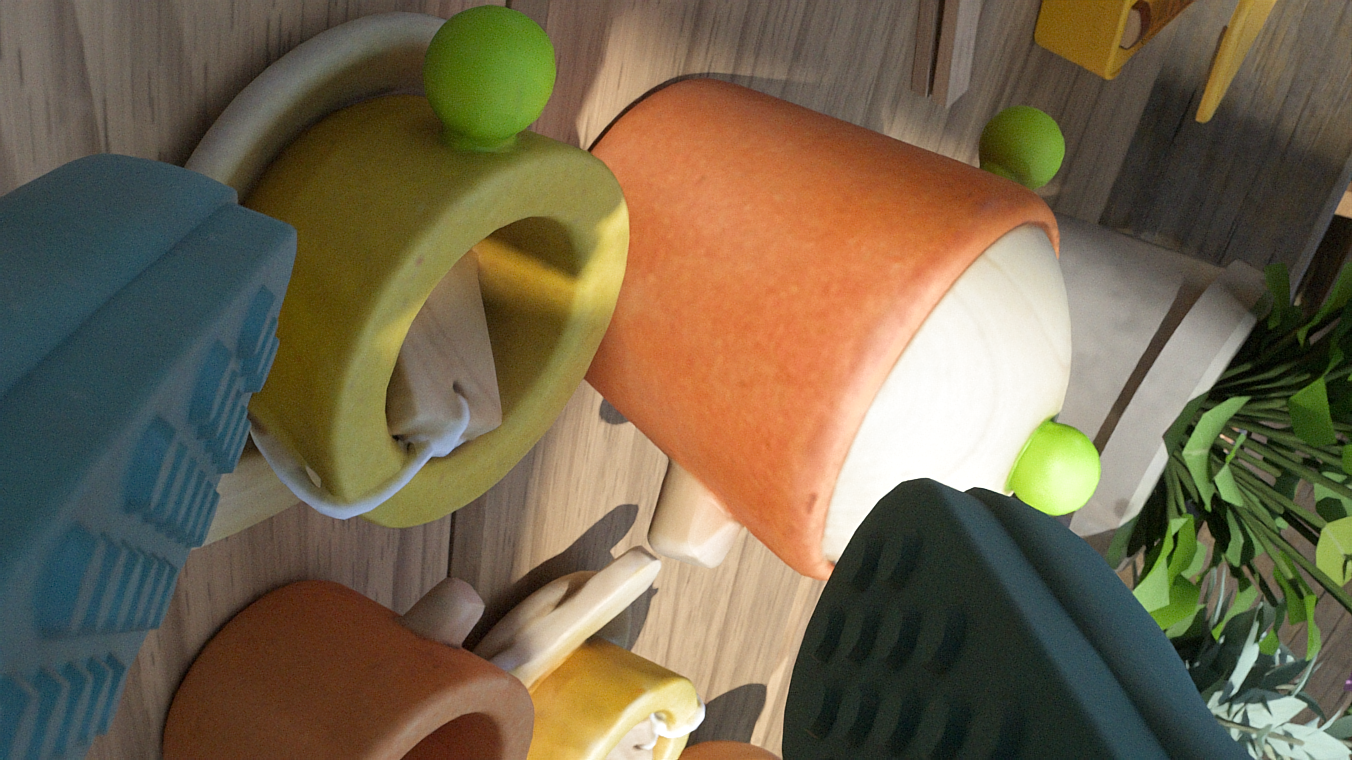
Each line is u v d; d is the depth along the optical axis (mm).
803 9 269
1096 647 58
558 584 305
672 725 326
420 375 176
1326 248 5542
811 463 218
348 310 156
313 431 164
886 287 211
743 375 220
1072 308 414
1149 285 413
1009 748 54
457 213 157
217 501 62
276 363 164
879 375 213
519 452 202
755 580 442
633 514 339
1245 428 431
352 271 156
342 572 246
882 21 300
